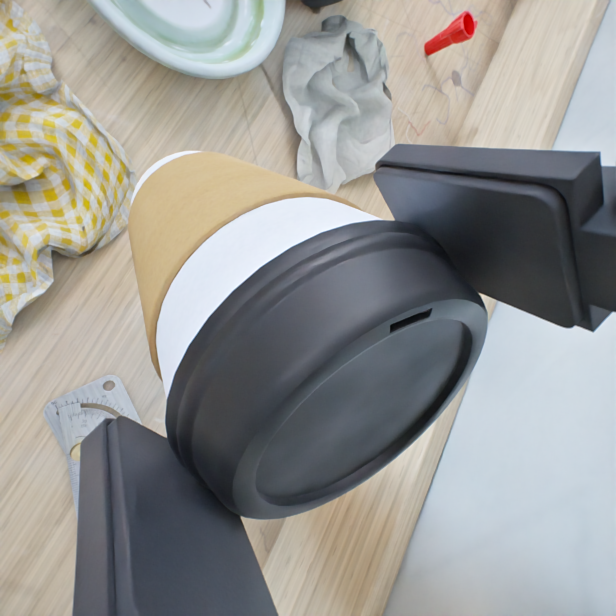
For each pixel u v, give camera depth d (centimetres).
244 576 6.1
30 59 13.9
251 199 7.2
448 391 8.3
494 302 21.6
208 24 17.3
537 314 6.8
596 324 6.2
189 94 17.9
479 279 7.5
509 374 19.3
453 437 19.7
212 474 5.6
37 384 15.1
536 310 6.7
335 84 22.8
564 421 16.6
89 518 5.3
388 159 7.2
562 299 5.9
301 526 21.4
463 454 18.9
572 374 17.3
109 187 15.5
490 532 16.4
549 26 28.9
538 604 14.3
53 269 15.2
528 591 14.7
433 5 27.5
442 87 28.7
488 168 5.4
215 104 18.6
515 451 17.3
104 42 15.8
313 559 19.8
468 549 16.7
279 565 21.1
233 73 16.6
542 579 14.6
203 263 6.5
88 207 15.1
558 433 16.5
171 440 6.2
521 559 15.3
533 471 16.5
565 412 16.7
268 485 6.6
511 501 16.5
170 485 6.5
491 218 5.7
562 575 14.2
